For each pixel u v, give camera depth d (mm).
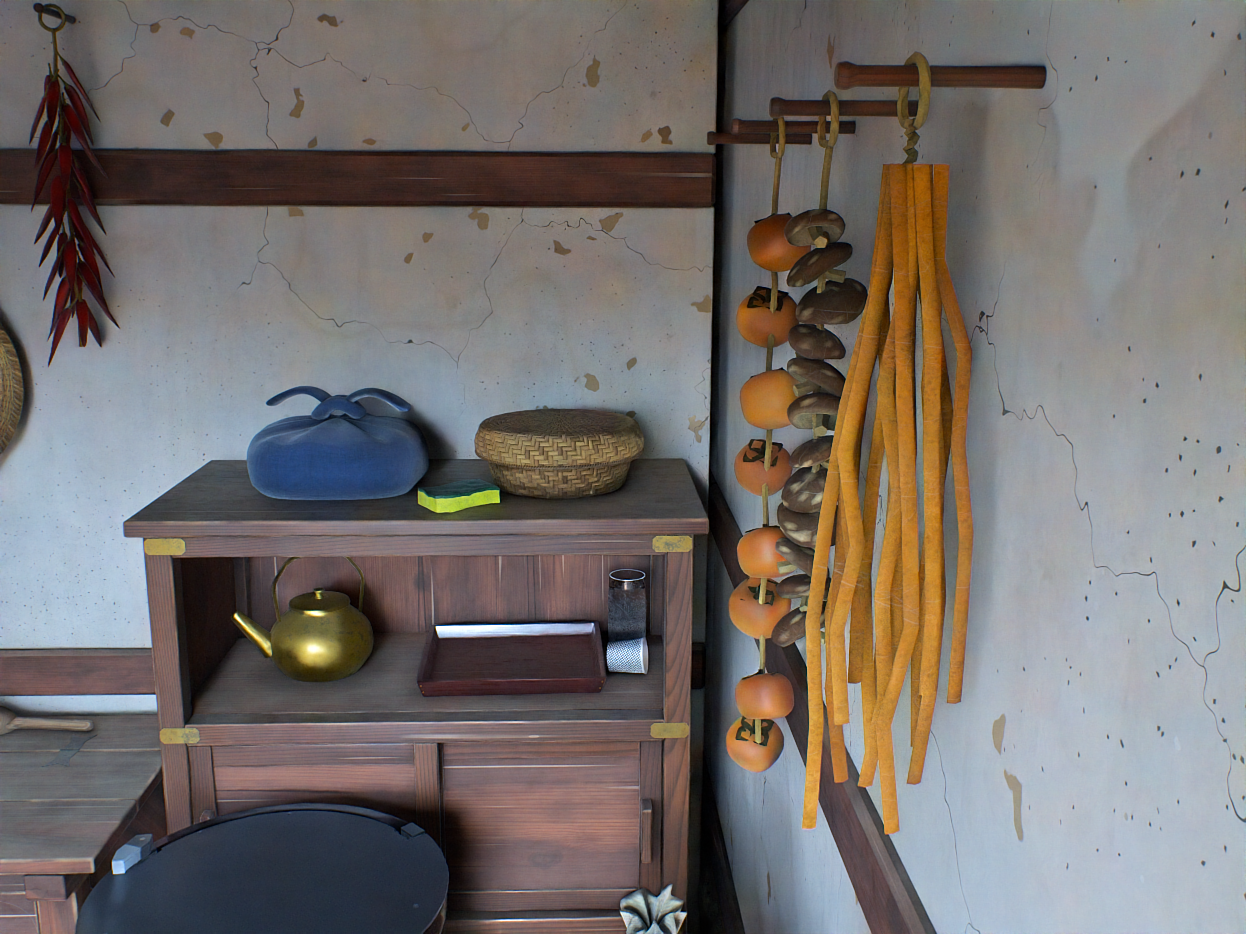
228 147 2031
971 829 813
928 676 709
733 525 2024
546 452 1777
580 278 2100
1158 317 548
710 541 2439
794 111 910
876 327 699
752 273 1834
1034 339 697
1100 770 611
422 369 2124
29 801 1879
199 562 1914
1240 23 479
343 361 2116
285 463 1791
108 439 2131
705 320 2123
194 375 2112
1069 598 649
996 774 764
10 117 2009
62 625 2201
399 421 1898
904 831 981
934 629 703
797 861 1468
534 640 2101
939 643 727
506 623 2125
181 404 2122
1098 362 611
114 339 2094
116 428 2127
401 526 1707
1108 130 599
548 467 1782
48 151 1949
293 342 2106
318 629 1916
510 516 1729
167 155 2016
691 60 2027
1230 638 488
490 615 2163
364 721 1793
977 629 799
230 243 2066
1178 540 530
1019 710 723
